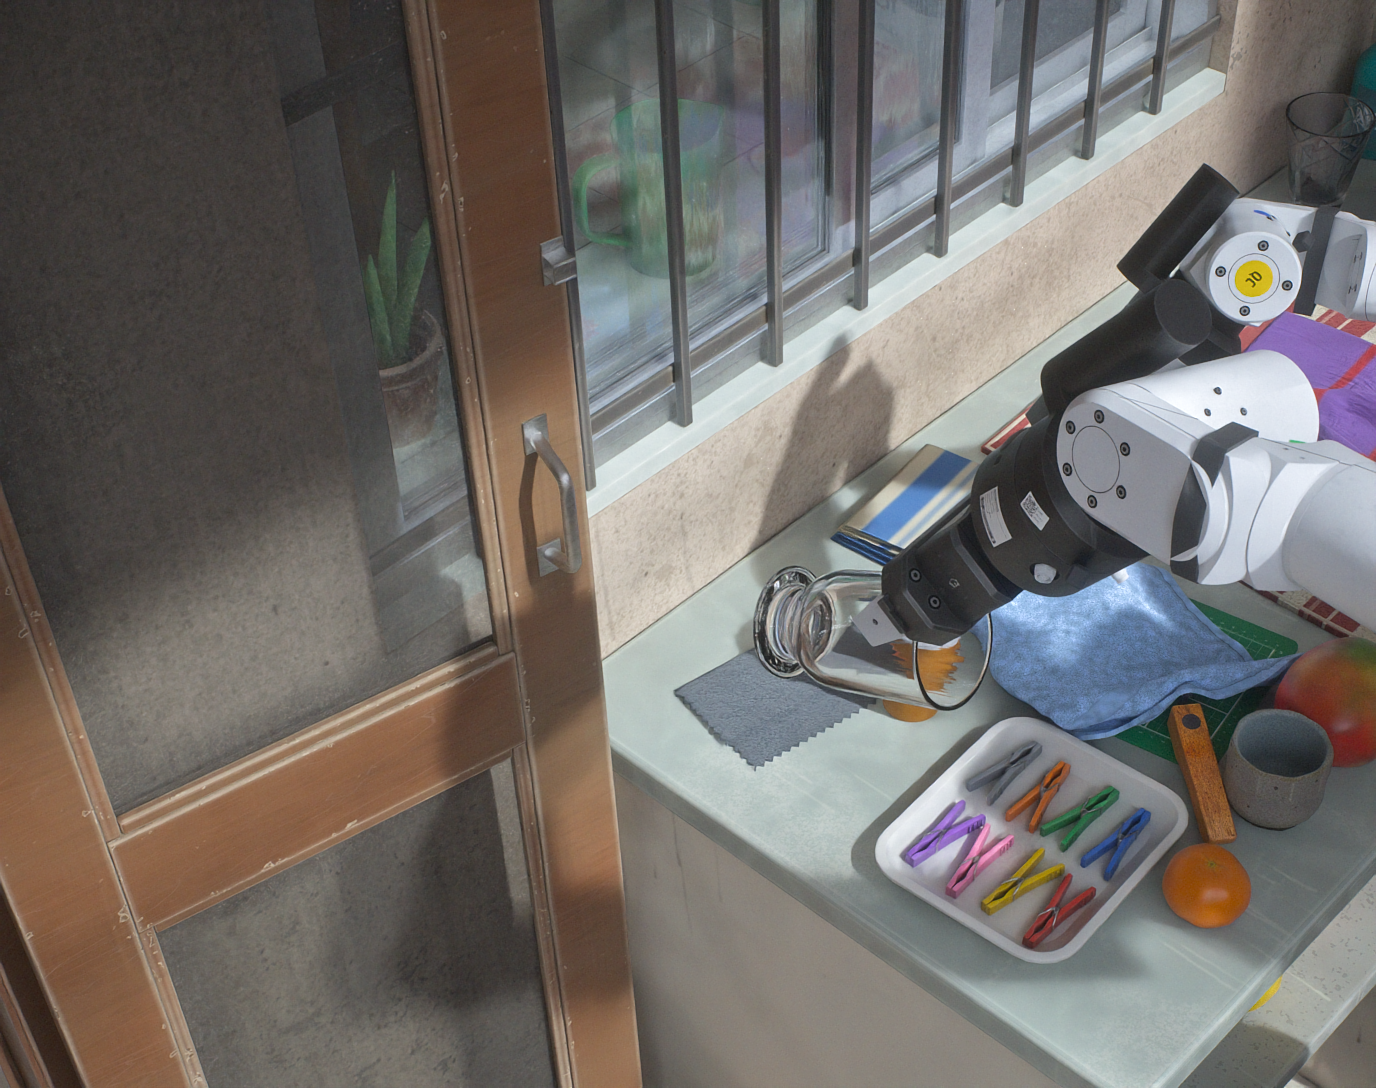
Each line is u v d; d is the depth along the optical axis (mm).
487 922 1661
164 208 1134
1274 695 1746
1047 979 1544
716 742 1720
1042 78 2056
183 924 1461
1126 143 2051
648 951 1906
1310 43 2242
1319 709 1637
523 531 1417
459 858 1595
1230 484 941
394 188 1213
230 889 1453
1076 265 2091
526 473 1387
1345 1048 2281
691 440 1745
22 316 1121
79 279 1128
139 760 1350
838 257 1809
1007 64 2013
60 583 1235
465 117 1199
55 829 1326
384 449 1321
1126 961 1554
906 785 1682
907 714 1722
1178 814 1630
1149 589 1812
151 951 1443
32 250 1103
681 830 1735
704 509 1806
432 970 1655
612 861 1691
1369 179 2305
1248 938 1567
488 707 1498
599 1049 1838
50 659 1250
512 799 1592
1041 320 2091
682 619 1825
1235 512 944
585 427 1640
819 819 1658
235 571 1307
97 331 1153
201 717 1360
